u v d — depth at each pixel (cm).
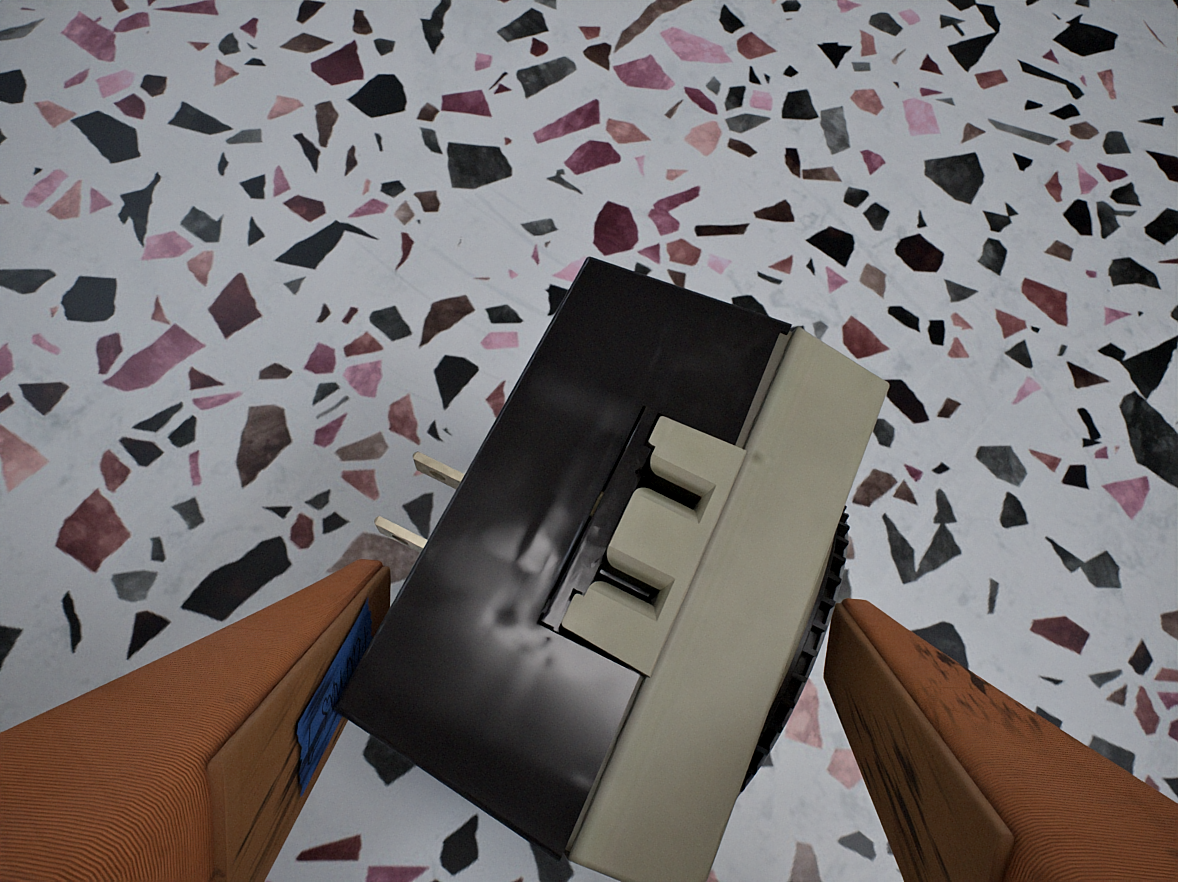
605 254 22.7
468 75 24.3
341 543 19.4
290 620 9.2
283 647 8.6
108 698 7.3
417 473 20.1
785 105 25.0
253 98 23.3
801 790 18.5
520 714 9.1
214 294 21.2
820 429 10.7
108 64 23.3
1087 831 6.4
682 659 9.5
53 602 18.4
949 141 25.1
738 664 9.6
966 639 19.9
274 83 23.6
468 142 23.5
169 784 6.3
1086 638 20.2
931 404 22.0
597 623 9.4
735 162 24.1
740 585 9.8
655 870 8.8
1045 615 20.3
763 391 10.8
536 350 10.7
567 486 10.1
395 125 23.5
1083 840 6.2
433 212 22.6
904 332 22.7
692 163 23.9
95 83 23.0
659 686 9.3
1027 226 24.2
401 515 19.7
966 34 26.6
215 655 8.3
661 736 9.2
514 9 25.3
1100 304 23.5
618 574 10.0
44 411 19.8
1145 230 24.6
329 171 22.7
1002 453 21.7
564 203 23.1
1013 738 7.7
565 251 22.6
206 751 6.7
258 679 7.9
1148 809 6.7
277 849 8.0
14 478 19.2
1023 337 23.0
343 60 24.0
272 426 20.2
